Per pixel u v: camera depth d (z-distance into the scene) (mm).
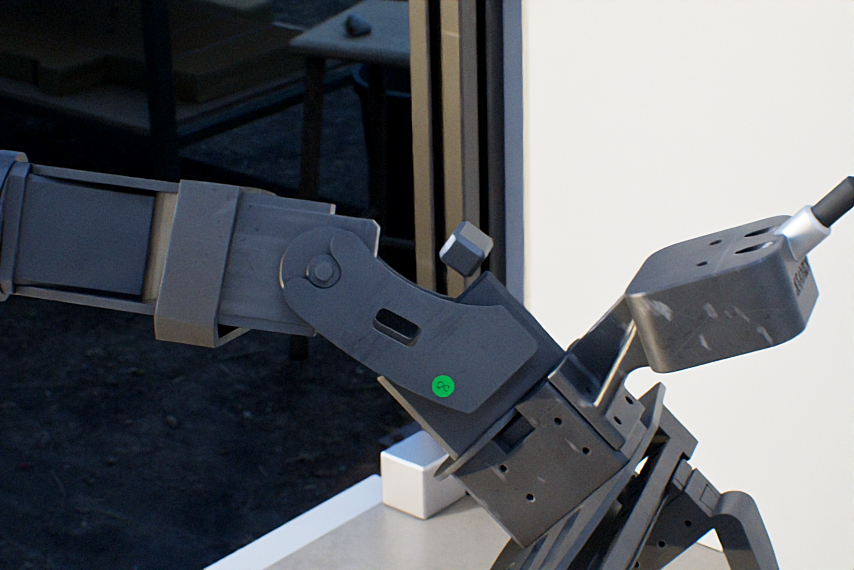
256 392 3404
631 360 598
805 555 1186
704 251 599
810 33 1071
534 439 615
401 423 3290
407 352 607
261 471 3157
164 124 3631
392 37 3304
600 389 606
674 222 1172
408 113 3675
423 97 1213
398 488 1277
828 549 1173
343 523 1271
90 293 621
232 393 3402
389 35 3314
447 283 1262
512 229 1256
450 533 1256
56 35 4035
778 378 1158
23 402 3392
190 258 604
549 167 1220
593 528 582
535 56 1200
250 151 4491
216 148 4516
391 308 607
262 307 612
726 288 572
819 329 1129
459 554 1233
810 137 1092
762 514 1197
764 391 1168
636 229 1192
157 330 604
